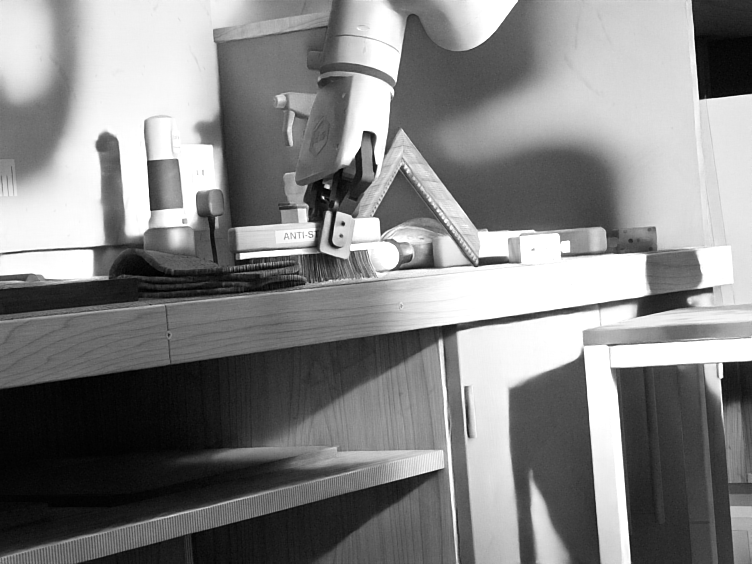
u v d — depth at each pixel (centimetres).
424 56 276.2
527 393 211.6
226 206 291.4
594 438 200.9
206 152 282.7
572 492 218.7
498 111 270.8
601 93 262.9
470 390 200.4
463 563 201.4
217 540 216.5
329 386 208.1
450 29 202.8
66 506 177.6
